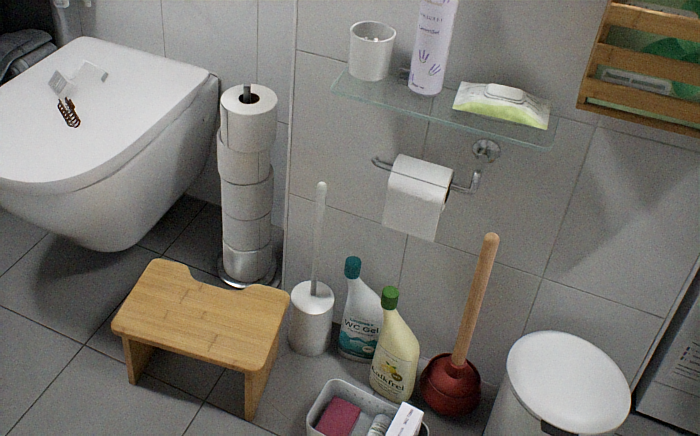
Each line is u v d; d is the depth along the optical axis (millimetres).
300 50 1226
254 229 1553
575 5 979
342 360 1484
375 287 1449
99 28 1733
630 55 884
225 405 1388
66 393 1399
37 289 1620
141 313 1339
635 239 1126
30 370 1440
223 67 1620
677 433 1368
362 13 1133
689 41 887
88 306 1583
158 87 1499
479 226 1250
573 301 1244
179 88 1500
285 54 1523
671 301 1156
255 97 1424
